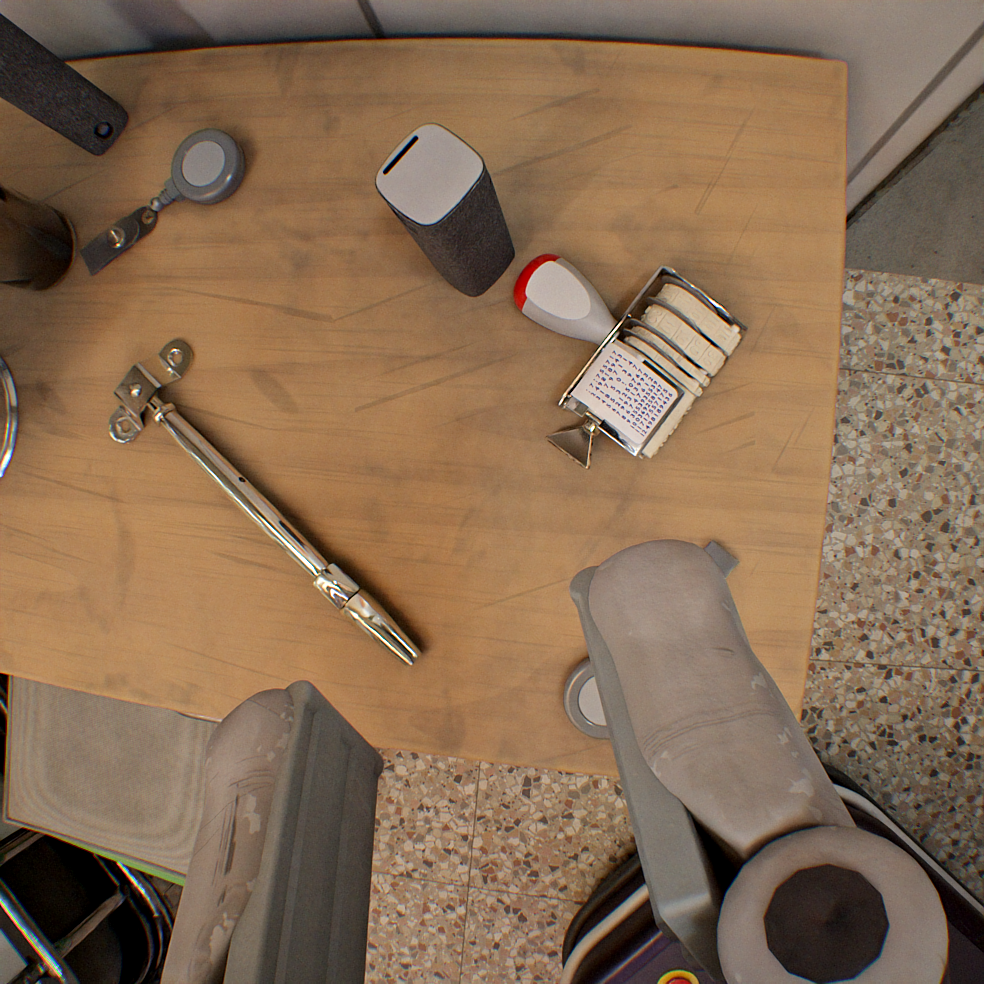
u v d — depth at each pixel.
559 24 0.300
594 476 0.292
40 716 0.692
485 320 0.296
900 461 0.990
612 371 0.268
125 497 0.318
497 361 0.296
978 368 0.972
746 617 0.286
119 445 0.318
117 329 0.317
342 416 0.304
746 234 0.283
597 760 0.294
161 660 0.317
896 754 0.996
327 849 0.068
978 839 0.980
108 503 0.319
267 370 0.308
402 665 0.303
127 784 0.679
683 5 0.275
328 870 0.066
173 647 0.316
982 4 0.241
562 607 0.295
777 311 0.282
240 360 0.310
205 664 0.314
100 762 0.683
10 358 0.325
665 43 0.305
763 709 0.052
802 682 0.283
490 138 0.295
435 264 0.267
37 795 0.697
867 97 0.324
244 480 0.302
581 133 0.290
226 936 0.056
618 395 0.267
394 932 1.096
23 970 0.795
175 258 0.313
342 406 0.304
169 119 0.313
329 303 0.304
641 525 0.290
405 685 0.303
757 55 0.280
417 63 0.298
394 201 0.207
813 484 0.281
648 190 0.287
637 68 0.286
